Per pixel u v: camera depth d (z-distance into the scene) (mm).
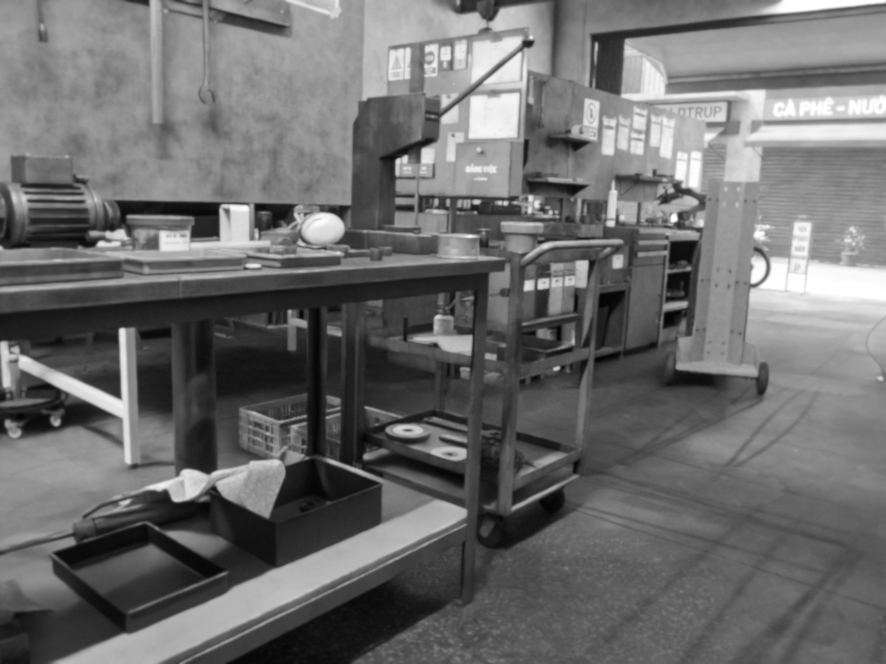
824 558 2122
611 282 4609
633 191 5604
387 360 4481
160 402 3450
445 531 1707
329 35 2016
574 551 2122
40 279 942
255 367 4223
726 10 7317
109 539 1499
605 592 1899
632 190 5589
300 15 1933
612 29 8116
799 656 1641
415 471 2314
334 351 4743
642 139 5597
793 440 3234
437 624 1728
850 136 14518
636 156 5561
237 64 1812
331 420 2774
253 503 1647
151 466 2645
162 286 1042
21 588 1357
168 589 1379
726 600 1876
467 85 3836
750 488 2651
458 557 2061
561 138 4579
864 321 7048
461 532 1749
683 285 6041
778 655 1643
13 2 1412
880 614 1824
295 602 1375
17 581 1381
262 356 4516
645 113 5575
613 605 1837
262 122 1893
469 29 7414
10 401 2972
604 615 1790
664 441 3160
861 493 2634
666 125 5886
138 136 1647
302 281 1235
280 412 2980
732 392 4061
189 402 2192
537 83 4437
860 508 2497
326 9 1994
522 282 1921
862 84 8074
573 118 4803
